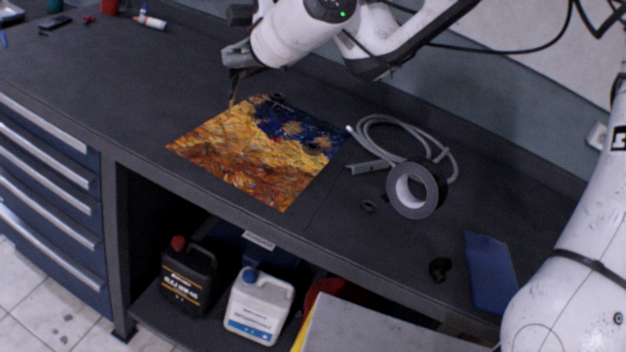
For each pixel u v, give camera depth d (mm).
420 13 487
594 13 992
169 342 1414
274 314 1222
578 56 1068
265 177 882
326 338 585
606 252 227
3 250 1432
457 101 1309
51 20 1200
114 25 1319
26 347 1172
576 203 1258
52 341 1234
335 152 1047
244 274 1240
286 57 592
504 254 905
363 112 1290
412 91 1346
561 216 1148
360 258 770
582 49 1054
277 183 878
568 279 231
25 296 1323
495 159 1313
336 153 1046
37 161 1033
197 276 1223
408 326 643
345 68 1360
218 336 1307
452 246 878
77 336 1291
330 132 1123
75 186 1013
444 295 750
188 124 959
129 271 1306
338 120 1196
